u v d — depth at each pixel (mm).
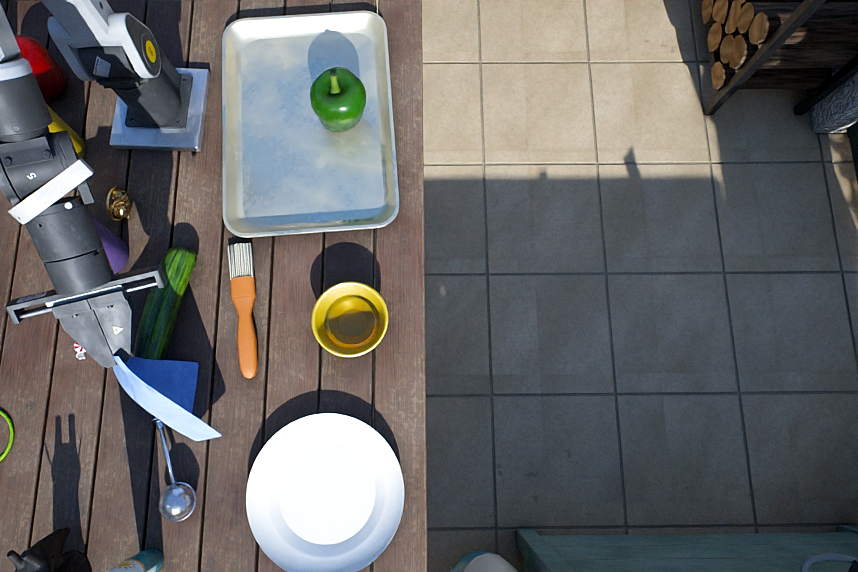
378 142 827
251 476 709
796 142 1635
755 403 1475
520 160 1618
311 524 710
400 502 704
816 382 1488
